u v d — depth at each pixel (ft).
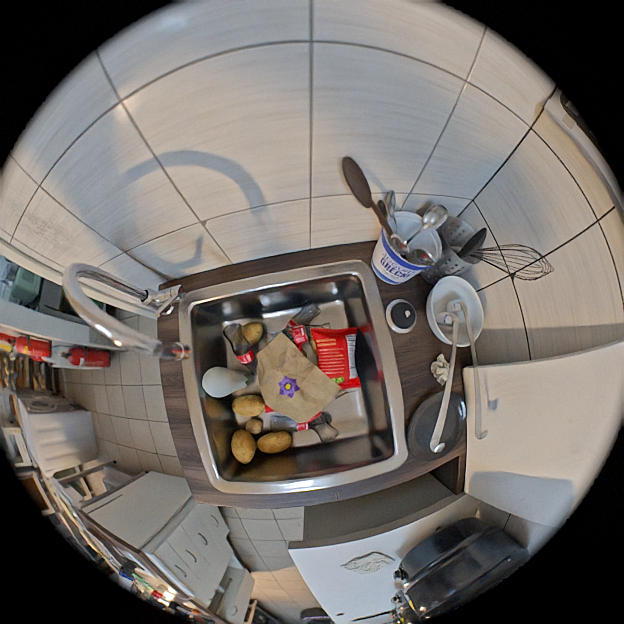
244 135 0.562
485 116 0.371
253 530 2.940
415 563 0.484
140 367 4.046
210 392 1.293
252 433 1.697
